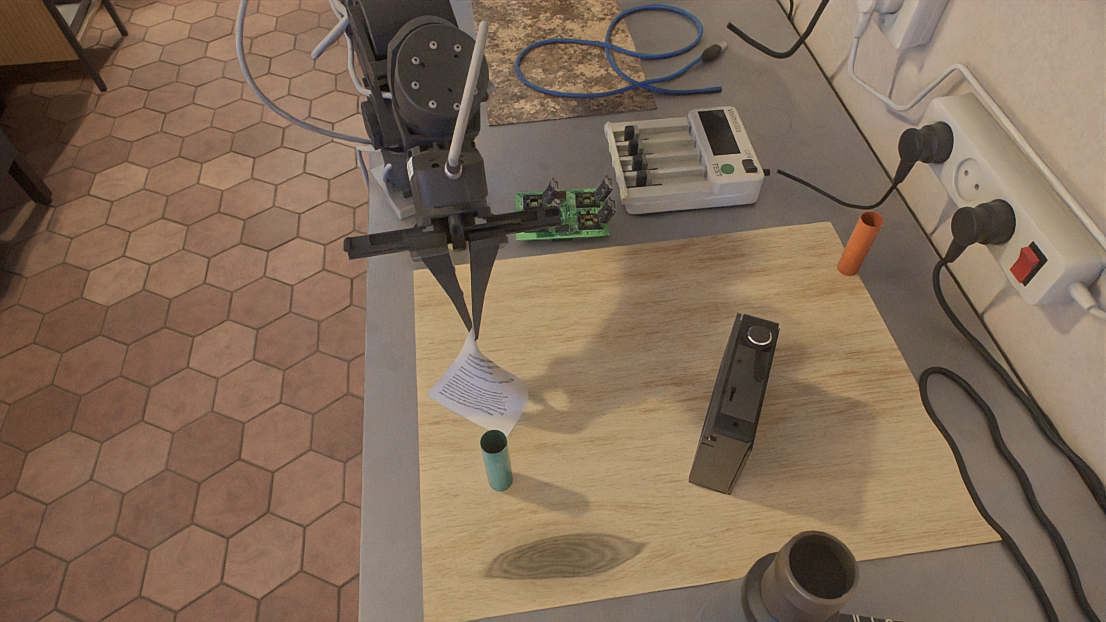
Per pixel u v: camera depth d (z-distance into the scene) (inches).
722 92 35.59
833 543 13.16
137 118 90.63
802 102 34.99
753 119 34.26
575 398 24.91
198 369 67.45
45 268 75.45
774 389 25.01
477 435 24.09
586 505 22.54
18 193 82.48
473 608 20.70
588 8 40.42
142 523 58.41
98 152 86.72
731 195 29.99
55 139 88.27
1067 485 22.85
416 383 25.50
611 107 34.93
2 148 73.83
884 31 29.30
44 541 57.68
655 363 25.75
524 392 24.09
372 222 30.45
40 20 85.87
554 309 27.32
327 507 58.93
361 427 63.41
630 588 20.98
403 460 23.68
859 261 27.40
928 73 29.01
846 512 22.29
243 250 76.64
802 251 28.93
